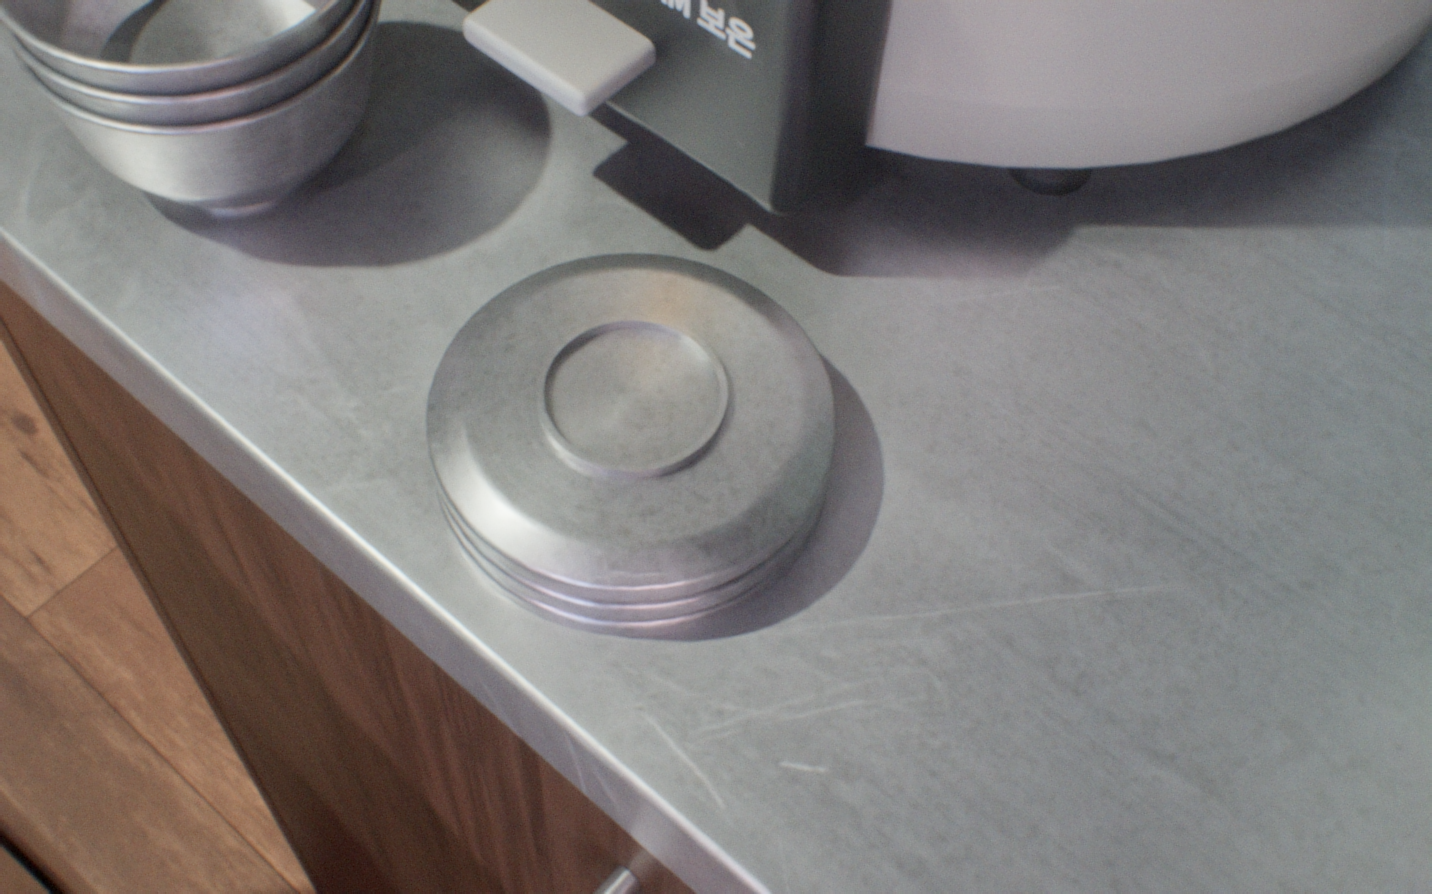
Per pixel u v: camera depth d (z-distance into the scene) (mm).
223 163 433
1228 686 395
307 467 423
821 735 384
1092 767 381
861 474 427
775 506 389
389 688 546
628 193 483
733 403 403
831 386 414
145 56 464
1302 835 373
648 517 384
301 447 427
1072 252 474
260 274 461
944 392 444
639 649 396
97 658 1368
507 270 464
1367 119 510
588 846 492
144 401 474
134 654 1371
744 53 404
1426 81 521
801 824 371
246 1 478
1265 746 386
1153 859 369
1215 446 436
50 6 448
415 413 434
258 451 426
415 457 426
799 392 407
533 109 502
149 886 1258
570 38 429
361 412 434
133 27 470
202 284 458
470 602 402
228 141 424
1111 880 366
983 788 378
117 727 1333
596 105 424
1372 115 511
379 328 451
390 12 525
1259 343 457
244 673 756
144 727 1334
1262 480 430
